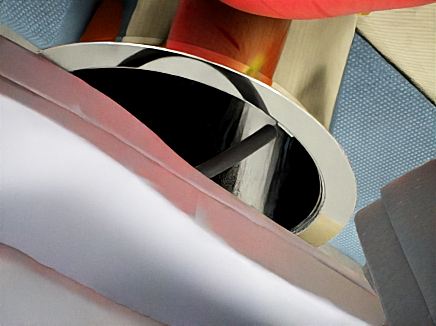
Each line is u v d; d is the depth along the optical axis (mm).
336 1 150
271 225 99
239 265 89
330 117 205
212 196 97
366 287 99
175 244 89
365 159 309
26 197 88
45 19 284
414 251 71
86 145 88
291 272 92
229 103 262
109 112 98
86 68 183
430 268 68
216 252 89
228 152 181
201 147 254
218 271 90
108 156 89
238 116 258
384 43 260
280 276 90
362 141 301
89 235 89
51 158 88
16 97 87
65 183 88
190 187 95
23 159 87
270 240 96
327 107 202
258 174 243
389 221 77
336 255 854
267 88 175
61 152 88
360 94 282
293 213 224
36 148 87
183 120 258
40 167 88
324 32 205
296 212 222
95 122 94
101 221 89
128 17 190
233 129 256
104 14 194
